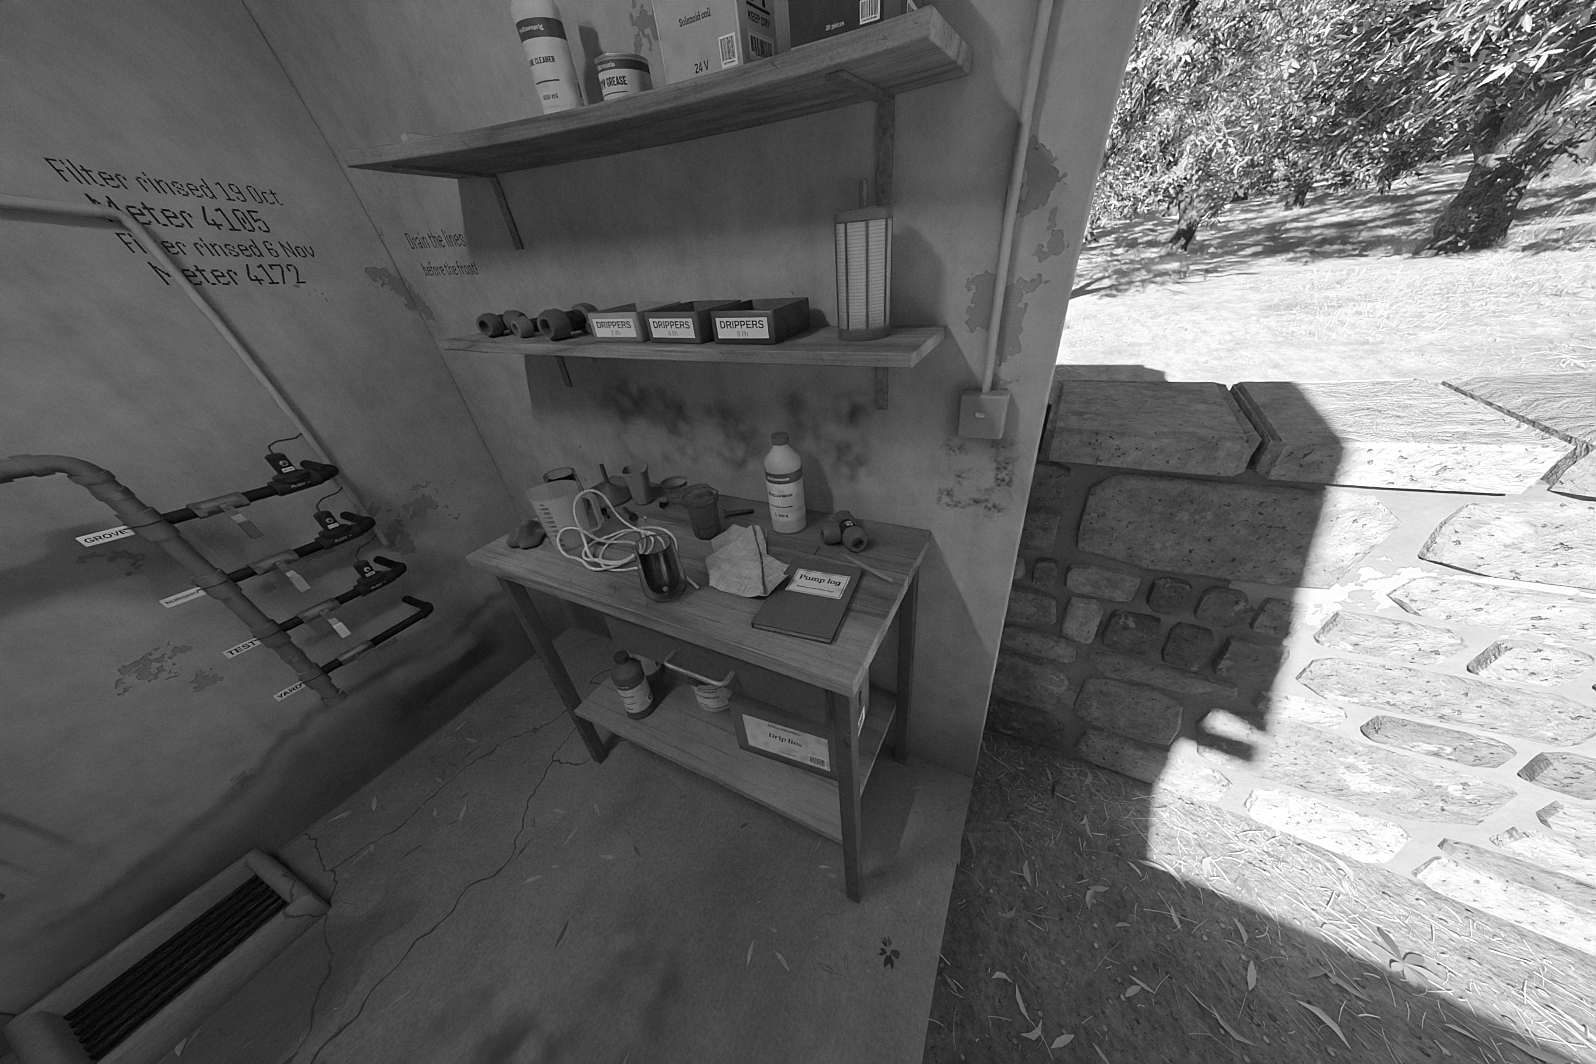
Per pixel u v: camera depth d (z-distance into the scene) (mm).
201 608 1274
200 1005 1214
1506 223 7044
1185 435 954
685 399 1222
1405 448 843
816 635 816
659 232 1021
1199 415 1027
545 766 1636
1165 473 1009
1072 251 735
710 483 1336
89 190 1092
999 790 1446
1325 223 12939
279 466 1219
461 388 1642
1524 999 1107
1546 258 6016
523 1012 1137
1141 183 11684
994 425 873
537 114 1017
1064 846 1313
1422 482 844
